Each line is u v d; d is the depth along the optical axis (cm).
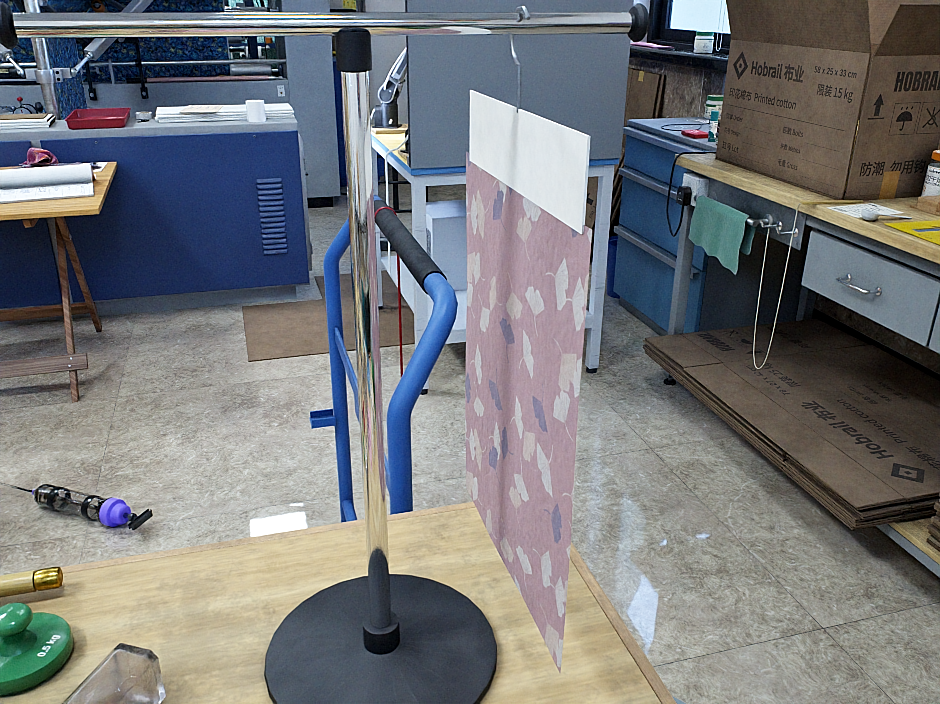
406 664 61.7
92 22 41.3
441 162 249.9
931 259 169.3
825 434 216.0
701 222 245.8
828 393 238.1
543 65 246.9
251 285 354.0
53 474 234.5
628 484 231.5
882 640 176.3
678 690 163.4
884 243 185.8
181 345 319.7
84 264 331.6
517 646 64.9
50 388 284.8
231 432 257.3
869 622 181.3
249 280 352.9
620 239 349.6
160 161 324.1
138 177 324.2
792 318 309.8
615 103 258.2
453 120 245.8
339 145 565.7
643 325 341.8
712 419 267.0
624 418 267.3
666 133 303.6
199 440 252.6
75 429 258.4
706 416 268.9
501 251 56.1
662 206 312.2
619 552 203.4
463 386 288.1
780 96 221.6
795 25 210.5
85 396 279.3
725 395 236.5
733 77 241.0
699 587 191.7
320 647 63.4
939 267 171.8
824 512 219.6
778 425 220.3
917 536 187.1
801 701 161.0
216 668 62.6
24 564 197.8
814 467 201.0
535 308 50.9
